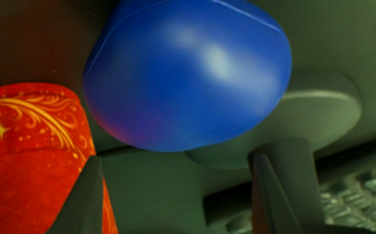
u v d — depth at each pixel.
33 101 0.251
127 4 0.187
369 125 0.347
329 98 0.274
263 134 0.291
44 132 0.246
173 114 0.192
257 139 0.294
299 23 0.236
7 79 0.253
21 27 0.220
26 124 0.247
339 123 0.296
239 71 0.186
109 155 0.326
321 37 0.248
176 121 0.195
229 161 0.321
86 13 0.216
